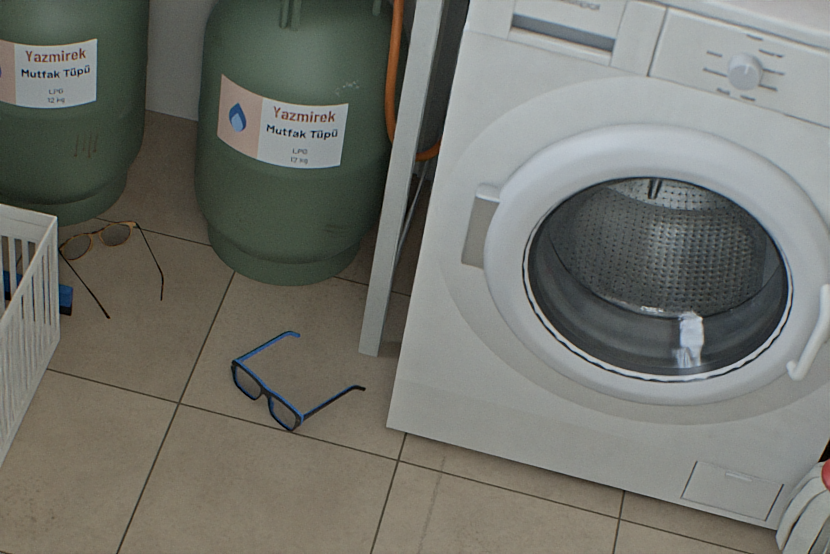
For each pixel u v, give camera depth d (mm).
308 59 2229
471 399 2317
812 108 1808
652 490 2373
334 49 2232
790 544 2238
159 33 2667
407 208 2721
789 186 1879
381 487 2352
